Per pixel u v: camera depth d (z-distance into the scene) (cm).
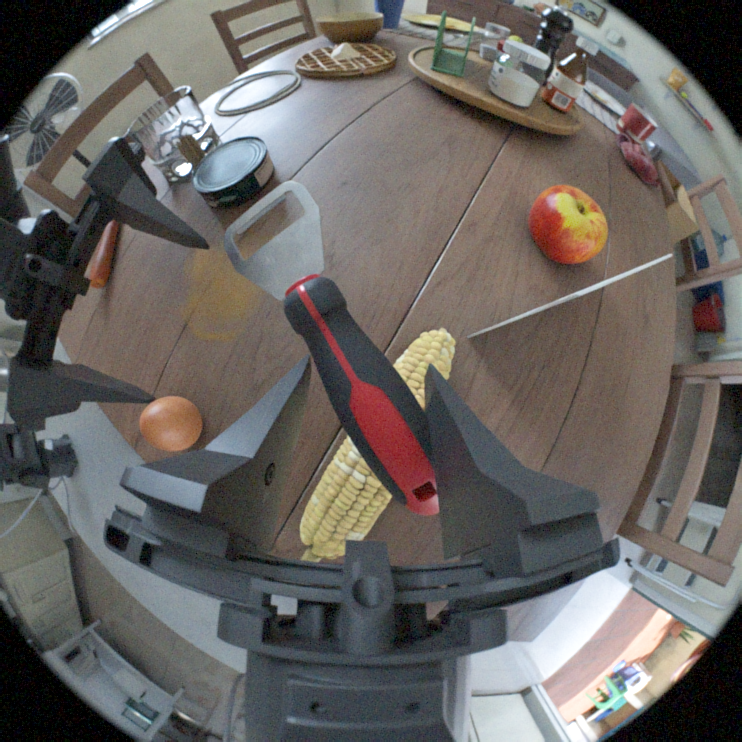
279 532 19.4
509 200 21.4
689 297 98.1
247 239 21.2
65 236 6.6
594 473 18.8
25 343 5.3
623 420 19.2
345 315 10.6
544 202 16.6
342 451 16.1
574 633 77.7
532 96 17.5
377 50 23.5
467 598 5.1
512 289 20.5
